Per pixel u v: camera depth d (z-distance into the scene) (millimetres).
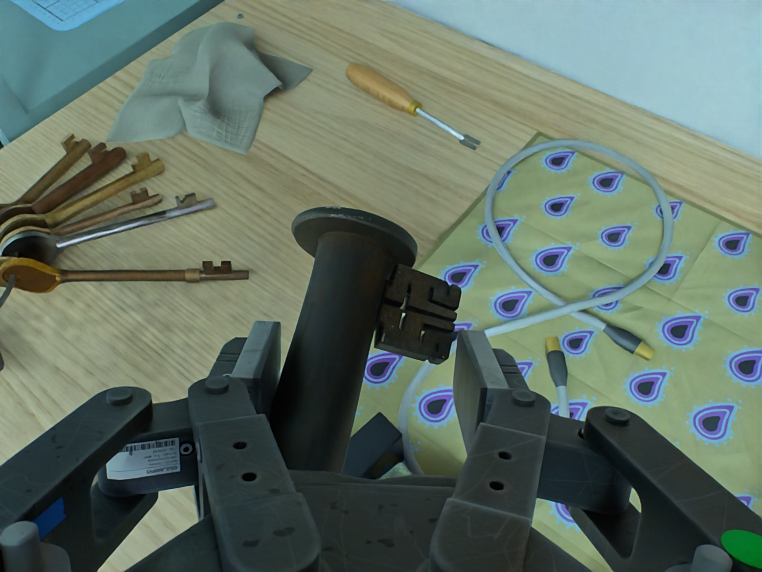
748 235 558
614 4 553
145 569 89
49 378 507
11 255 551
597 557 418
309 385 162
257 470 102
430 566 84
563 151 622
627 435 127
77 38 755
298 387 162
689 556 105
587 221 573
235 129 654
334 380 163
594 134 619
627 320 515
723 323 511
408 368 498
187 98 657
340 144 642
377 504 105
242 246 574
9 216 558
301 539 84
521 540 86
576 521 138
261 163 630
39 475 105
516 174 608
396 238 174
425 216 586
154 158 639
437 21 690
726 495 110
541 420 131
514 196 592
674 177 595
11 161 644
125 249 576
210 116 643
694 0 510
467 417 160
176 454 131
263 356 154
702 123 577
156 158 639
